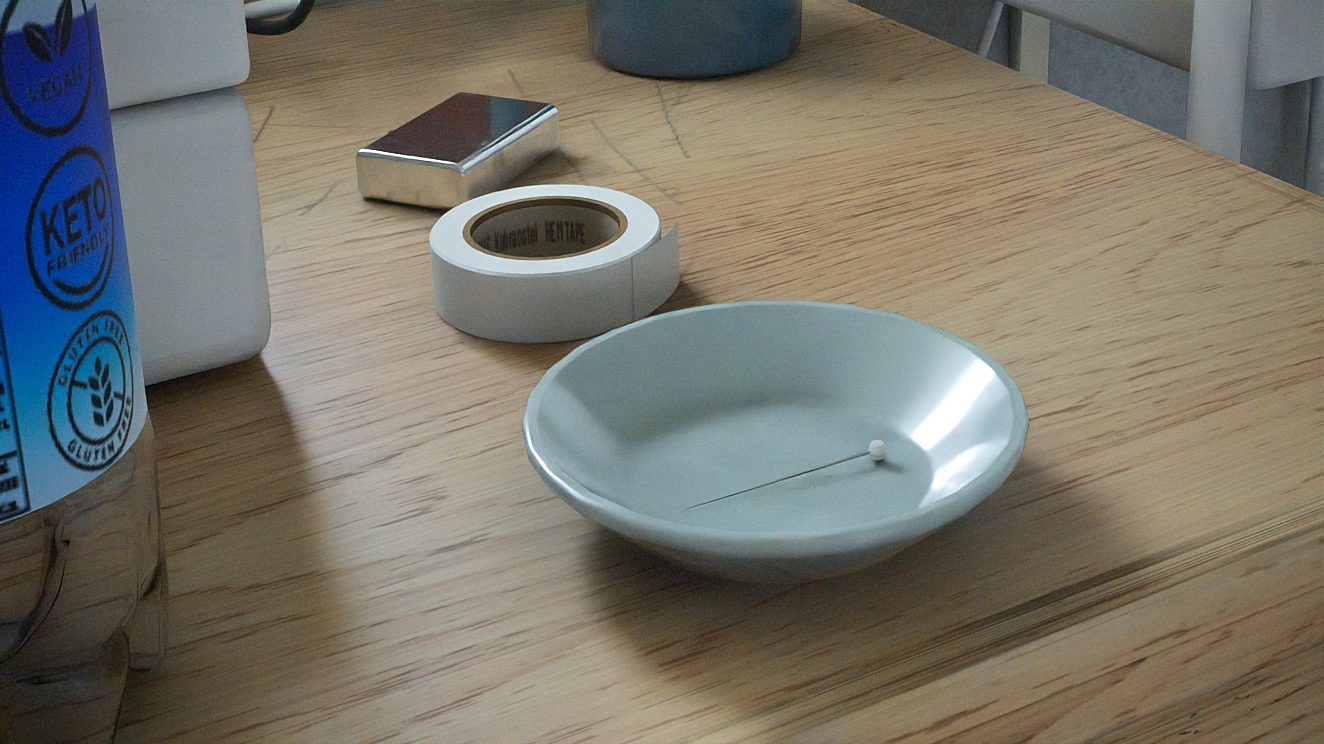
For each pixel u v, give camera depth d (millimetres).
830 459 412
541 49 703
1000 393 404
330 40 724
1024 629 363
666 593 379
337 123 639
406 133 581
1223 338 469
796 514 392
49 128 298
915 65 669
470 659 361
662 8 654
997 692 355
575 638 366
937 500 364
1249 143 1128
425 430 443
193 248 448
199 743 342
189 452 438
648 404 429
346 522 408
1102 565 381
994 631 362
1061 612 367
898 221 544
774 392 437
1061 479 412
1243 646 385
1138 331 474
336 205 572
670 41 658
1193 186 558
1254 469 412
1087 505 402
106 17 424
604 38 673
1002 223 539
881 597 374
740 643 362
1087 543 389
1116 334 473
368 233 552
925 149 594
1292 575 386
